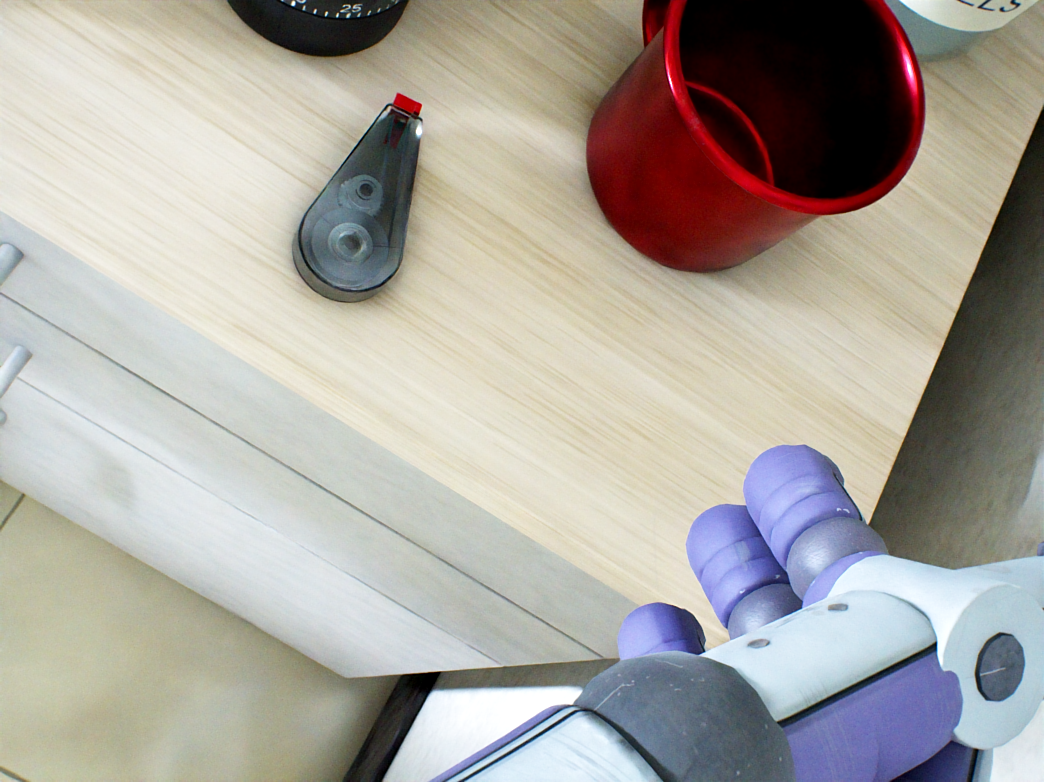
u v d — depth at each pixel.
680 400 0.425
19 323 0.545
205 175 0.385
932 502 0.537
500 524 0.464
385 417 0.388
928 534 0.525
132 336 0.479
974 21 0.462
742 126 0.458
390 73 0.415
